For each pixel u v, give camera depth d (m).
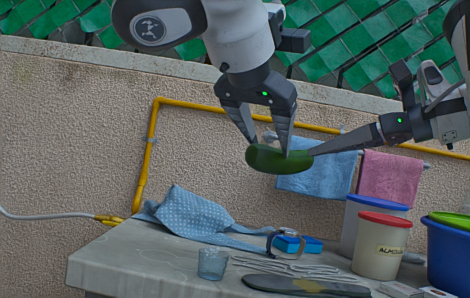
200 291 0.599
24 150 1.151
